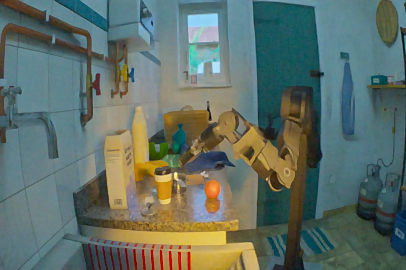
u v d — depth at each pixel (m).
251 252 0.557
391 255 1.375
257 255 2.019
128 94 1.372
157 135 2.106
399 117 1.795
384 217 1.692
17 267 0.378
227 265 0.583
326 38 2.257
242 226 2.518
